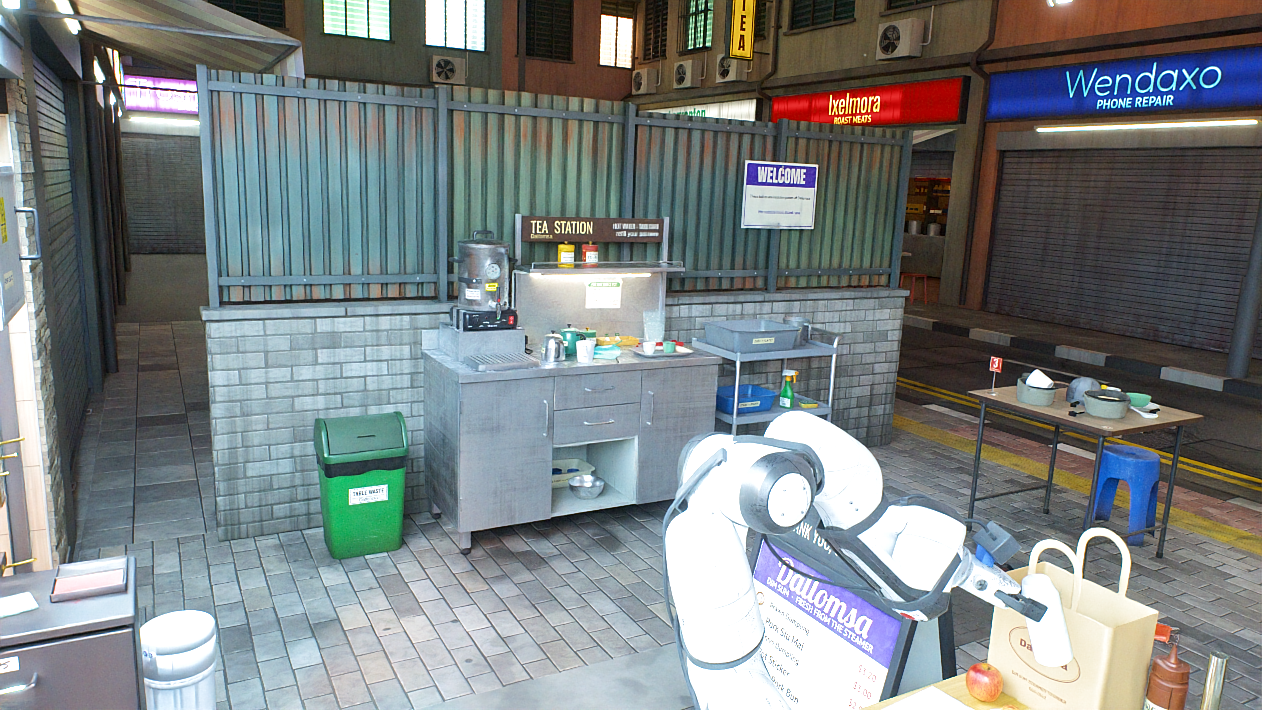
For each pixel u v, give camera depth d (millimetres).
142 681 1629
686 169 5103
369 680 3044
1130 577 4153
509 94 4482
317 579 3780
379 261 4325
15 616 1424
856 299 5774
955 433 6548
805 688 2132
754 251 5426
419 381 4429
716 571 1113
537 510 4171
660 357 4410
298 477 4225
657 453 4447
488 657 3221
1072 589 1771
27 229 3156
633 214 4974
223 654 3169
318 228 4157
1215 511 5098
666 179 5025
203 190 3842
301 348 4119
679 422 4477
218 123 3889
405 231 4360
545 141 4625
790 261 5578
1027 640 1700
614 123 4799
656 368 4332
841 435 1211
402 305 4297
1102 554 4408
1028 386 4269
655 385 4363
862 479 1213
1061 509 5029
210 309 3923
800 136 5410
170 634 2447
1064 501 5170
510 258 4301
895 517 1385
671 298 5042
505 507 4085
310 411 4198
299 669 3093
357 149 4174
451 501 4082
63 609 1452
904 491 5226
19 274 1840
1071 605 1612
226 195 3940
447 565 3974
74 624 1408
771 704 1143
